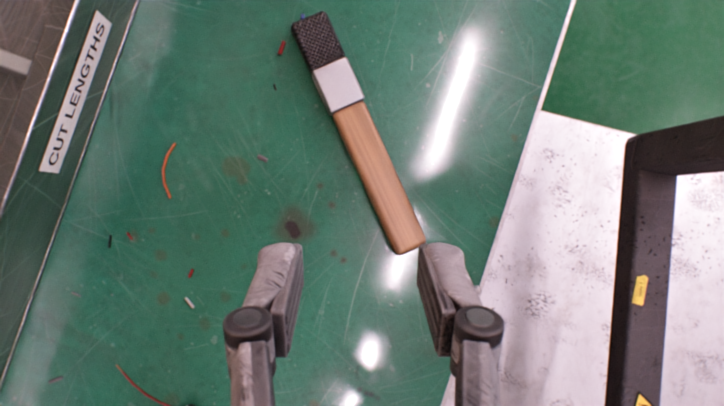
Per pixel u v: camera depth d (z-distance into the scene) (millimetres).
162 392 304
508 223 438
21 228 259
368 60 317
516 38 325
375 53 317
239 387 101
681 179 453
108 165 302
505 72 324
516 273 438
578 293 443
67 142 274
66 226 300
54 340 299
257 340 115
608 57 1173
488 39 324
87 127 291
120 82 303
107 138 302
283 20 312
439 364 319
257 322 117
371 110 316
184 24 307
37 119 241
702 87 1193
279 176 311
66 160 280
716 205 456
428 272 142
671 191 299
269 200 310
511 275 438
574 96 1165
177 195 306
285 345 127
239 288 308
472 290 132
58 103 254
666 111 1185
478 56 323
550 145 442
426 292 142
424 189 319
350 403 314
